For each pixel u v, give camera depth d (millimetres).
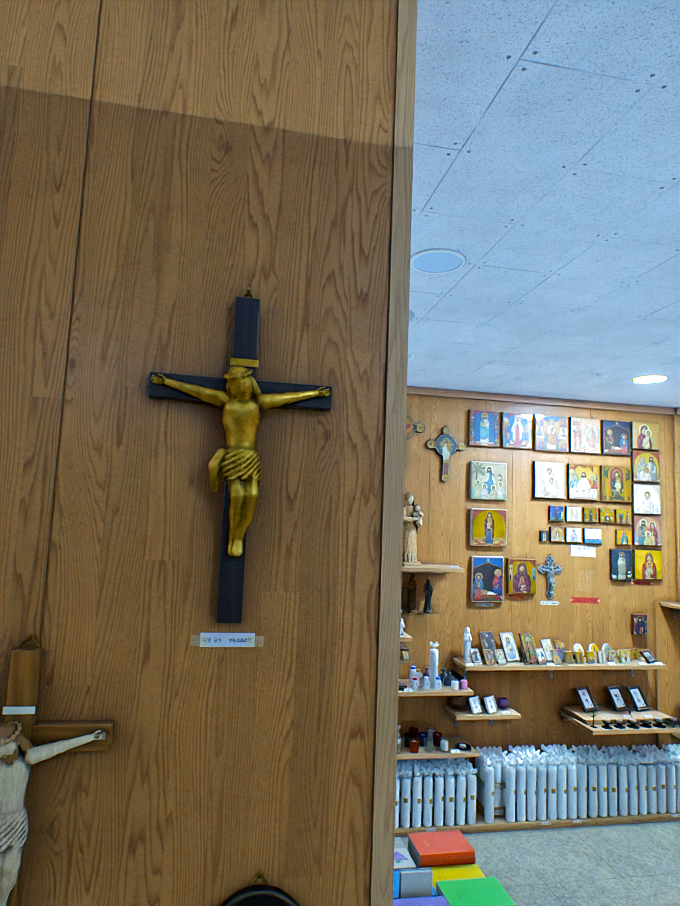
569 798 3691
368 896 678
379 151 780
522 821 3606
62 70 714
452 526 4018
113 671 654
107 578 663
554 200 1663
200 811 655
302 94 768
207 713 667
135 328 697
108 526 669
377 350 750
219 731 667
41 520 656
